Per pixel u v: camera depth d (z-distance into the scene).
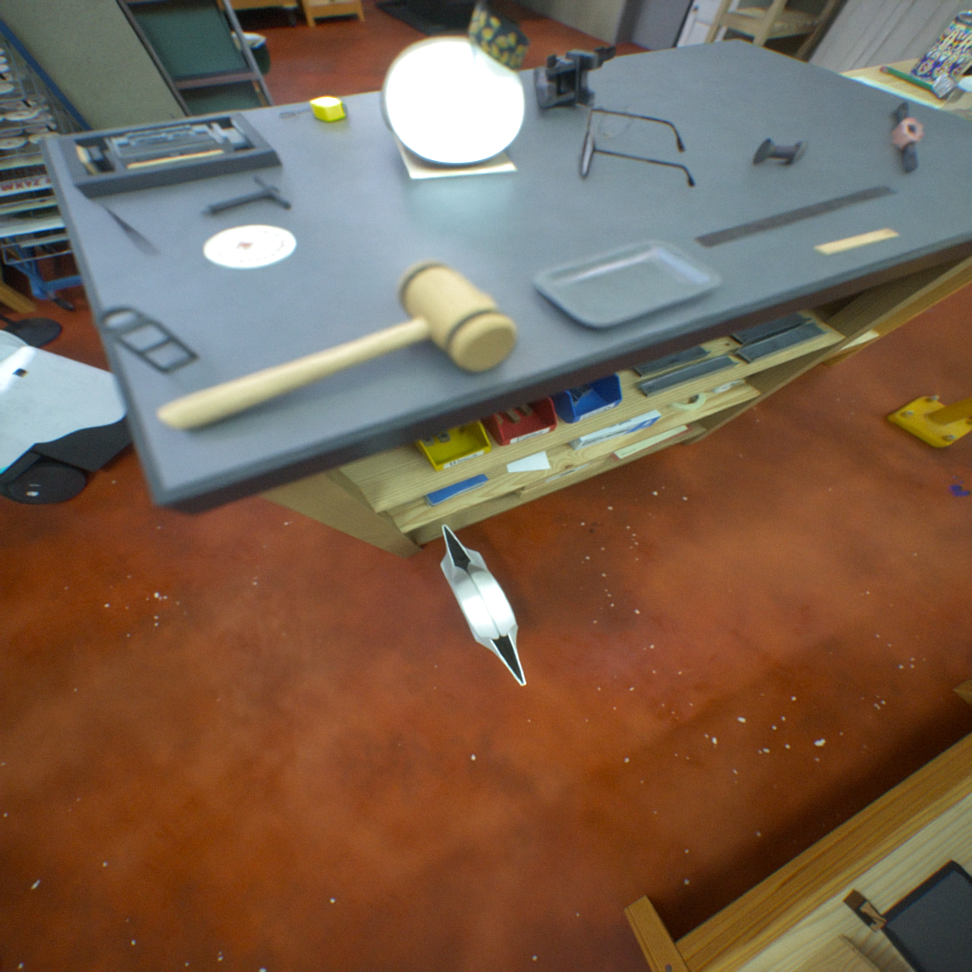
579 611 1.047
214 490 0.259
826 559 1.127
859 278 0.379
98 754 0.883
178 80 1.565
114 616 1.024
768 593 1.078
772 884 0.707
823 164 0.473
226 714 0.923
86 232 0.384
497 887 0.788
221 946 0.743
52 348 1.477
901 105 0.538
